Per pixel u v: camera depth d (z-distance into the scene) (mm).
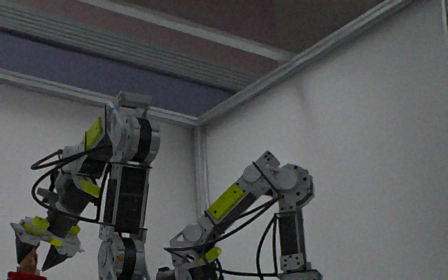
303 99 3089
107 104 2081
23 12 4153
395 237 2718
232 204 2371
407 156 2717
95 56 4321
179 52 4543
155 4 4568
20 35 4146
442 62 2656
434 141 2647
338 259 2885
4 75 3109
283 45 6072
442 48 2662
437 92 2658
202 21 4694
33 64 4146
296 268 2274
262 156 2374
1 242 3001
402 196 2715
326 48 2994
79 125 3250
